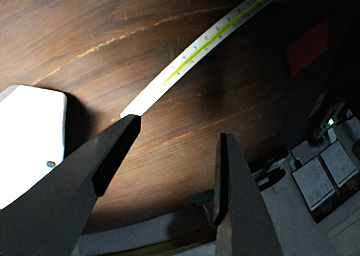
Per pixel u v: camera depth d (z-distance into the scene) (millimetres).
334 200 774
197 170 588
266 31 266
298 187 883
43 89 202
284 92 424
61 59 191
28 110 169
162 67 262
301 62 340
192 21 221
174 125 372
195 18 218
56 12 145
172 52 248
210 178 695
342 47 1107
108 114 291
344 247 652
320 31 281
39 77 192
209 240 831
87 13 164
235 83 340
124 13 183
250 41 274
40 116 177
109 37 199
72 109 255
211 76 307
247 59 303
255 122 483
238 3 215
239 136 510
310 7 241
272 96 418
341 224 709
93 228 796
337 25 294
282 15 246
